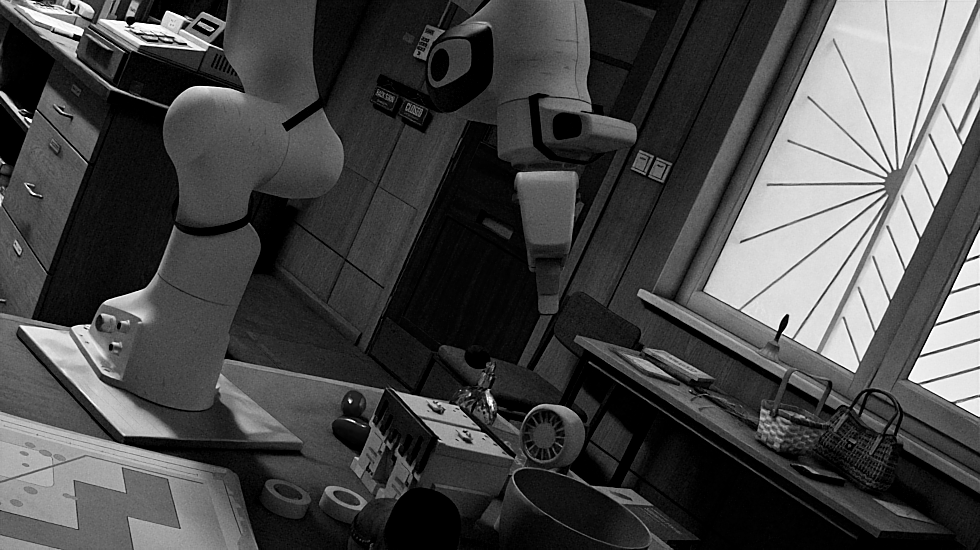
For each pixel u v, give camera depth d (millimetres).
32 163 2974
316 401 1594
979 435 2997
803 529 3231
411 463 1294
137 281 2856
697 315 3820
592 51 4362
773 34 3727
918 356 3225
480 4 1157
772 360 3442
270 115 1245
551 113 941
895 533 2558
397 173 5119
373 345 4961
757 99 3808
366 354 4985
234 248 1267
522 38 962
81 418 1171
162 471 1109
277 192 1308
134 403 1244
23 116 3278
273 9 1258
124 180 2723
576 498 1336
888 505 2819
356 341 5040
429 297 4768
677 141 3939
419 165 5011
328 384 1699
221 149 1194
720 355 3604
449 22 5086
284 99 1292
